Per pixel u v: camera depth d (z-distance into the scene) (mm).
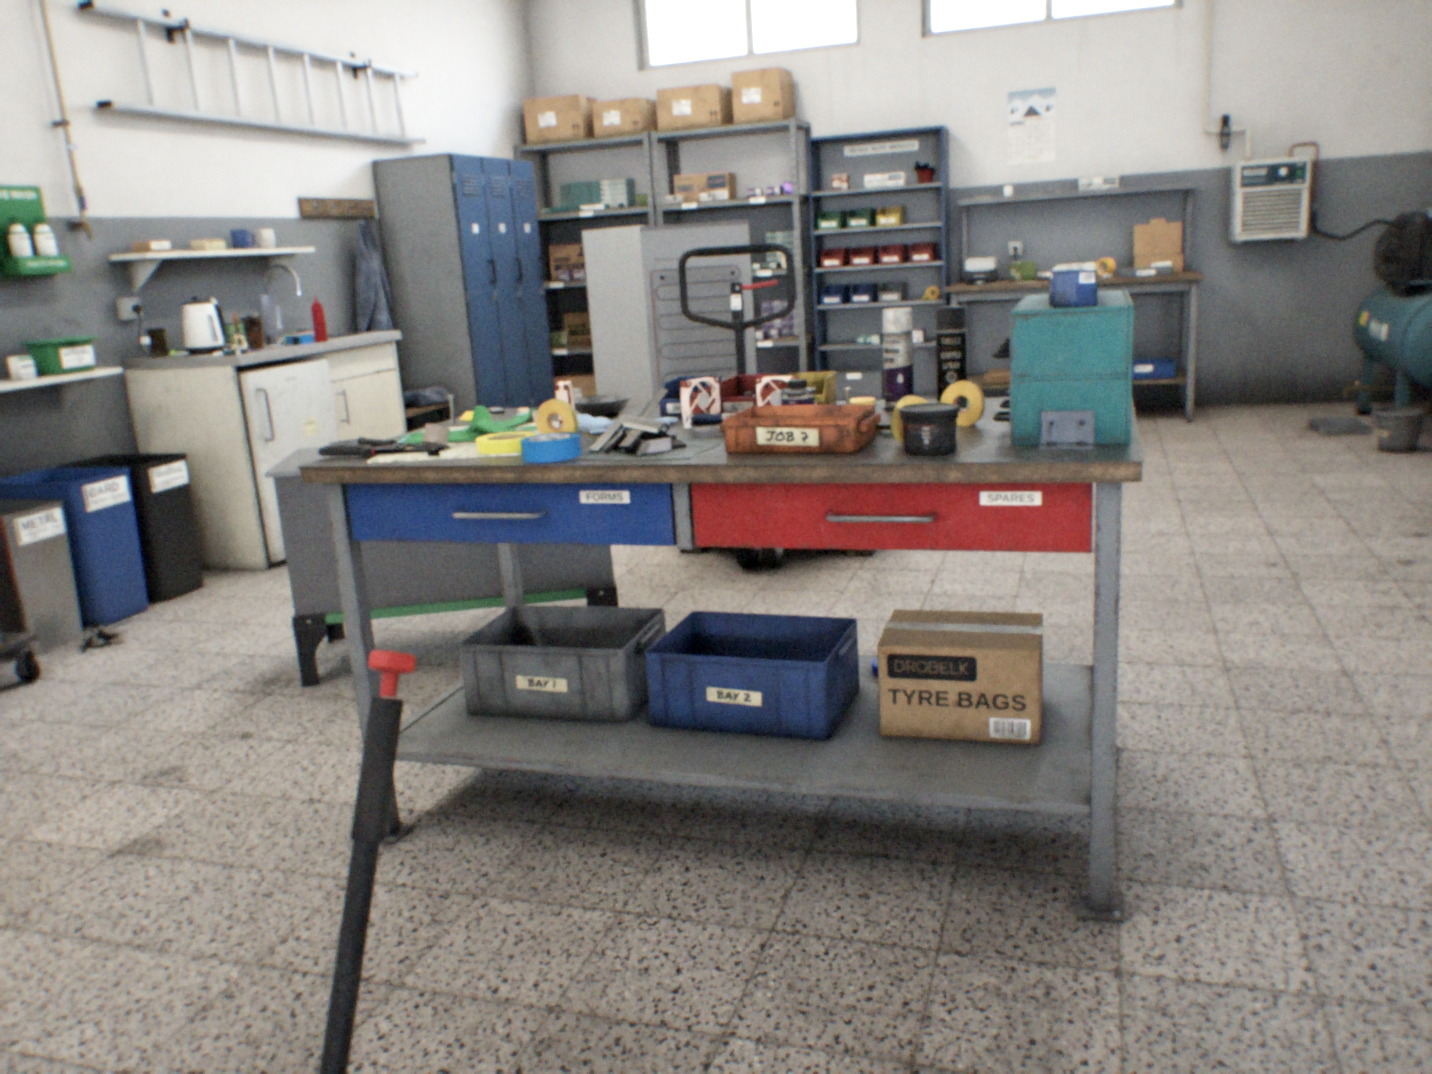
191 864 2515
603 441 2273
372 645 2487
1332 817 2399
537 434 2485
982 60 7576
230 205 5551
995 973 1968
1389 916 2054
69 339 4450
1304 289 7355
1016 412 2050
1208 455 6099
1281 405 7514
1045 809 2095
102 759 3106
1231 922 2066
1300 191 6942
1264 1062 1721
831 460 2039
